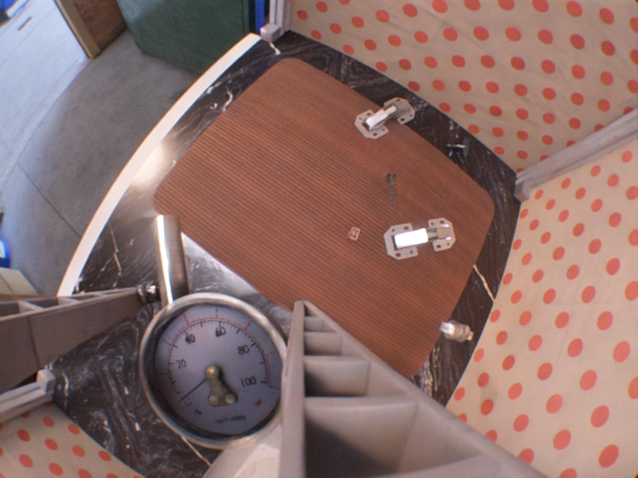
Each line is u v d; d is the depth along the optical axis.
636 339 0.122
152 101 1.127
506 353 0.316
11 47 1.003
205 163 0.372
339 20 0.380
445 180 0.426
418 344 0.372
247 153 0.384
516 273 0.386
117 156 1.056
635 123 0.162
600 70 0.172
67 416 0.262
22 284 0.791
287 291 0.359
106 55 1.136
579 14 0.133
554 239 0.326
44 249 0.915
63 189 0.981
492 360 0.335
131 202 0.350
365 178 0.403
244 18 0.709
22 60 1.018
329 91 0.424
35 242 0.907
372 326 0.367
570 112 0.269
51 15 1.131
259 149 0.388
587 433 0.121
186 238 0.355
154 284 0.094
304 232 0.376
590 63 0.178
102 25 0.986
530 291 0.334
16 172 0.926
